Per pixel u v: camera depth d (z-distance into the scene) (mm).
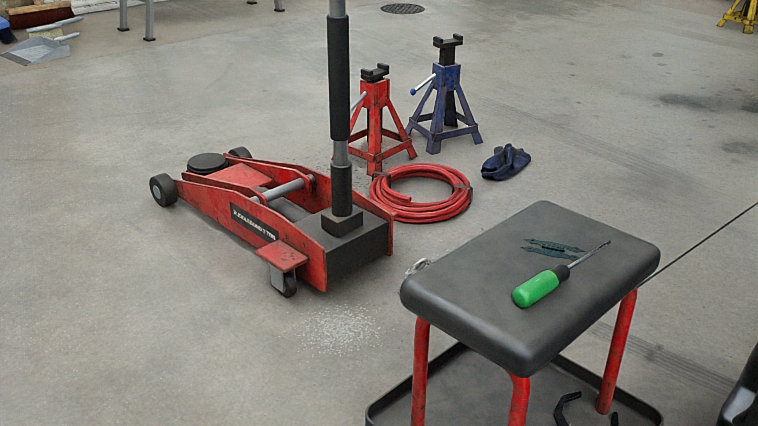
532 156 2238
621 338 1069
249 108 2586
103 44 3290
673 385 1339
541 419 1143
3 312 1520
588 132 2412
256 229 1659
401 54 3185
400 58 3132
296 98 2681
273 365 1380
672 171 2150
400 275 1653
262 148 2277
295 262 1512
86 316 1510
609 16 3820
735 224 1872
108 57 3115
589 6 4019
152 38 3342
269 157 2218
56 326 1480
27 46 3214
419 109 2310
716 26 3652
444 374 1233
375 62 3079
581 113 2566
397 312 1530
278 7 3846
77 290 1592
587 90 2782
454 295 891
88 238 1787
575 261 934
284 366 1378
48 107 2581
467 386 1208
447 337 1458
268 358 1398
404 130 2180
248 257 1716
